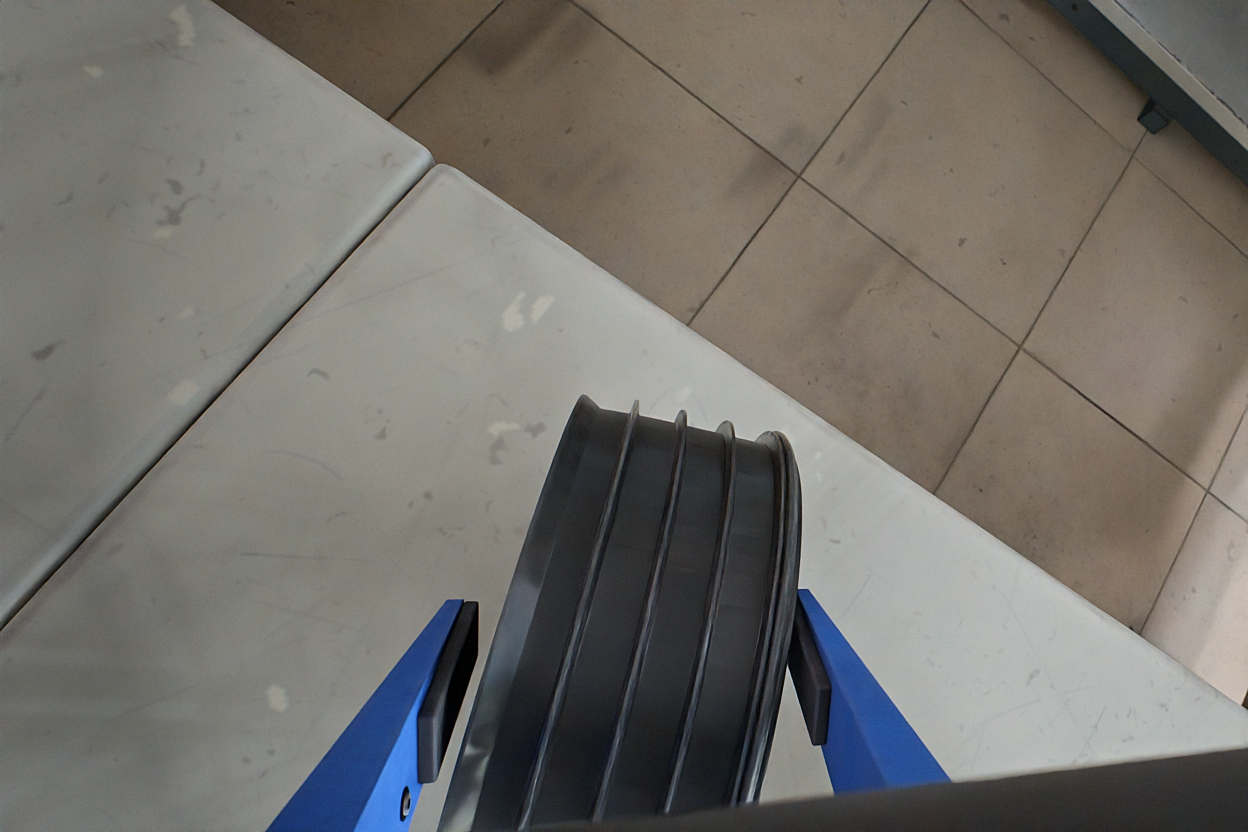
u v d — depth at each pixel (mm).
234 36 199
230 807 184
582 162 1123
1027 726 260
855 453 248
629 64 1161
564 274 222
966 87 1366
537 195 1097
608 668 121
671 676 125
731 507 141
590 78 1139
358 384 201
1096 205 1441
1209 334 1507
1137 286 1457
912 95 1326
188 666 184
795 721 233
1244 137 1400
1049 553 1335
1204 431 1480
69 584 177
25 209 181
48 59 185
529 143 1100
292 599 192
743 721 127
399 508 202
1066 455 1366
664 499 139
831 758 123
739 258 1193
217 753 184
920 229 1307
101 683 178
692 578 132
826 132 1263
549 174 1106
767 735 128
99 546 180
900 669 246
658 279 1146
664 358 229
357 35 1037
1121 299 1441
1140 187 1482
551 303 220
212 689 185
